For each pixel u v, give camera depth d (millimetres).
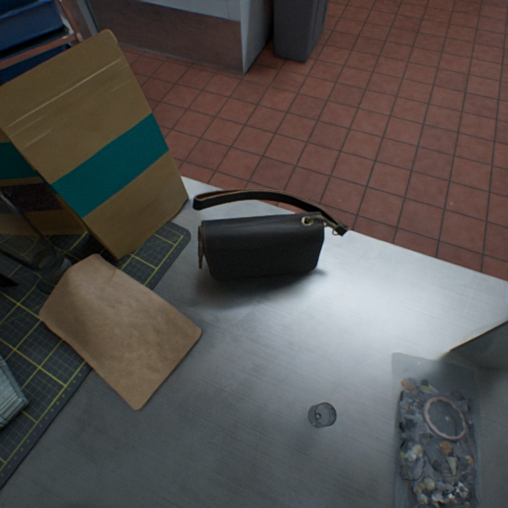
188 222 552
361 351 444
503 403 410
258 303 480
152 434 400
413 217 1588
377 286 489
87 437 400
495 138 1837
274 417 407
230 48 2048
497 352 384
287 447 391
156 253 520
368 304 476
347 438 394
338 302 478
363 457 385
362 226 1568
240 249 415
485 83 2075
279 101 2027
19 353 448
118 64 375
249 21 1987
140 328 452
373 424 401
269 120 1944
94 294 449
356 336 454
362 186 1688
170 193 523
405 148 1813
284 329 460
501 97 2006
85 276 455
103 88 375
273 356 443
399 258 511
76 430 404
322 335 455
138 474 381
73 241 534
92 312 440
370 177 1716
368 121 1924
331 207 1626
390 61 2207
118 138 412
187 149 1840
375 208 1618
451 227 1556
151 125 440
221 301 482
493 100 1994
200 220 553
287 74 2157
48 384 428
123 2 2076
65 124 361
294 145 1840
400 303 476
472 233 1538
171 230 541
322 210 442
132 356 438
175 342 448
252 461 385
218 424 404
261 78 2142
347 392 419
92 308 441
